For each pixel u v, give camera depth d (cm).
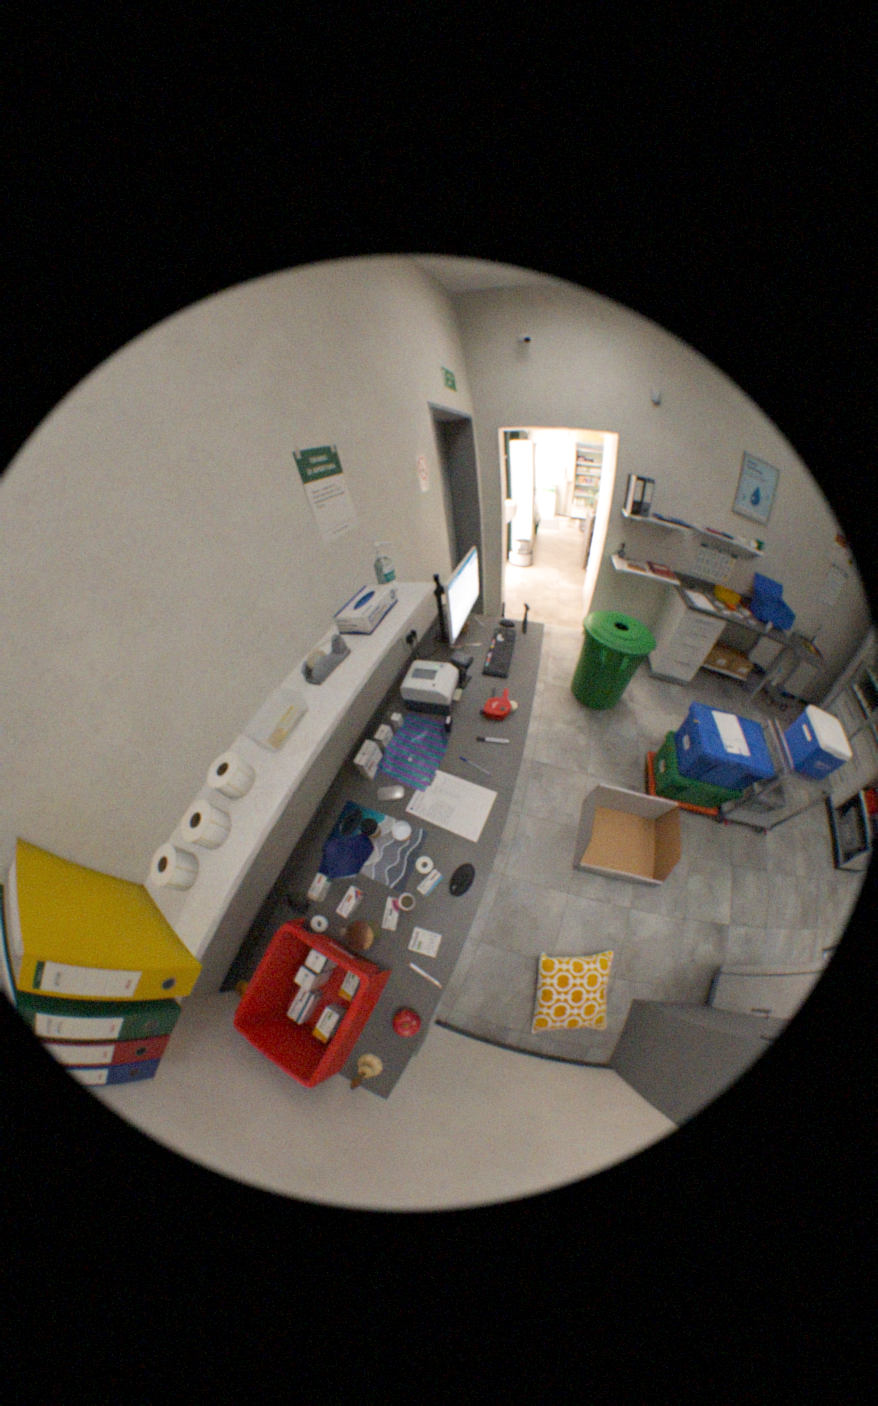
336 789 110.5
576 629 280.5
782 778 73.0
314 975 61.5
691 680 205.4
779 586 100.7
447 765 111.0
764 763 82.8
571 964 105.9
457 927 74.8
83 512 19.1
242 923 74.0
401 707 135.0
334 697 65.3
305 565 69.4
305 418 46.7
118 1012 16.0
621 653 155.6
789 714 144.3
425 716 128.6
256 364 26.5
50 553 17.1
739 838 115.7
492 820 93.8
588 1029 86.5
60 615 22.5
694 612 148.9
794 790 108.2
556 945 122.9
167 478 29.1
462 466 176.8
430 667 122.8
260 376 29.7
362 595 83.4
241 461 40.1
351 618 75.6
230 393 27.7
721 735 100.6
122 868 38.6
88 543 22.4
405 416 79.9
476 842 90.4
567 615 299.5
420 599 87.1
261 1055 43.5
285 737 60.6
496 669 134.8
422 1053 74.2
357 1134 25.4
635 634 157.5
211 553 44.6
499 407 129.6
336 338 34.8
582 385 87.7
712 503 102.5
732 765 92.5
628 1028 75.5
